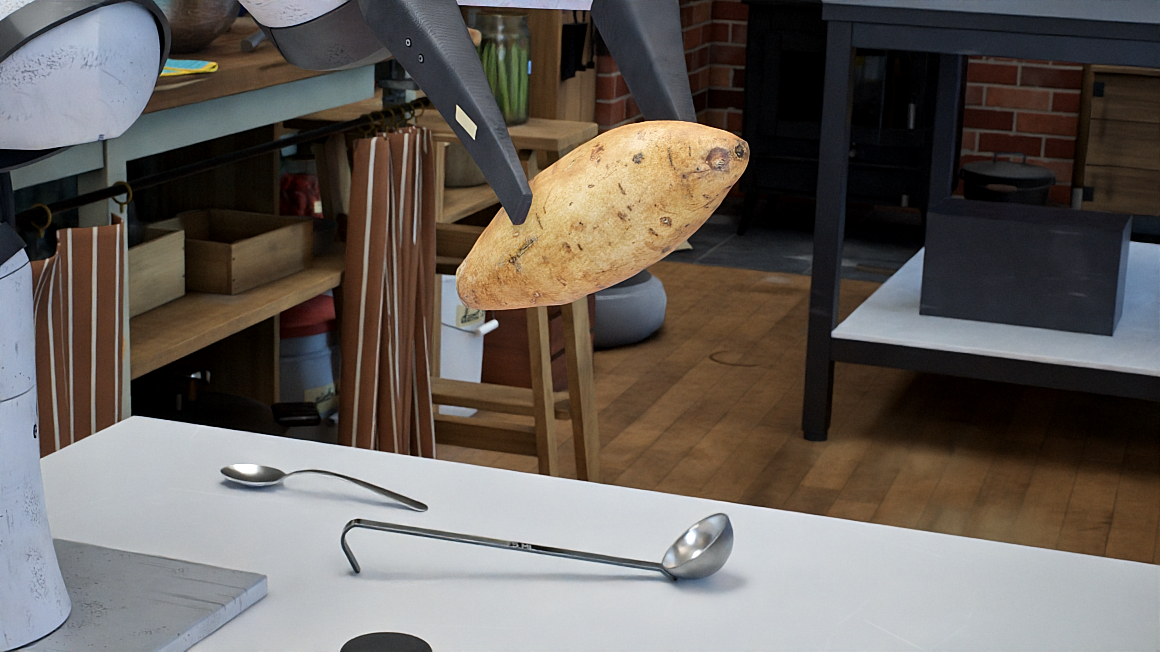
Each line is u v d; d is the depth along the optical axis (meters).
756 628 1.213
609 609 1.234
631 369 4.547
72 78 1.029
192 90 2.277
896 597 1.272
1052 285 4.036
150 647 1.116
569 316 3.195
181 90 2.253
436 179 3.825
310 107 2.680
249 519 1.372
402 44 0.715
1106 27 3.655
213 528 1.352
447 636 1.183
